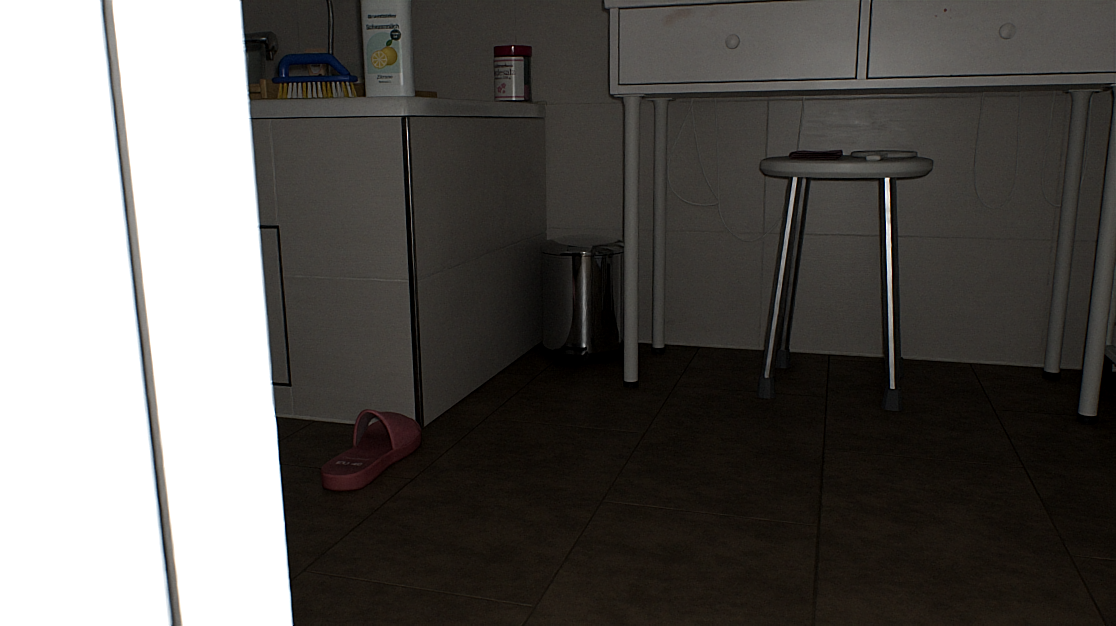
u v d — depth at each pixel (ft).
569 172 7.143
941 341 6.559
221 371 0.801
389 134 4.893
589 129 7.023
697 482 4.412
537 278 7.113
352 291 5.166
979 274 6.389
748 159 6.706
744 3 5.207
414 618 3.224
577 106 7.014
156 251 0.754
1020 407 5.494
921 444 4.889
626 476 4.498
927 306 6.539
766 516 4.021
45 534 0.742
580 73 6.953
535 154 6.910
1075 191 5.813
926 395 5.758
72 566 0.758
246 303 0.803
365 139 4.943
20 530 0.731
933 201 6.381
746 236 6.828
